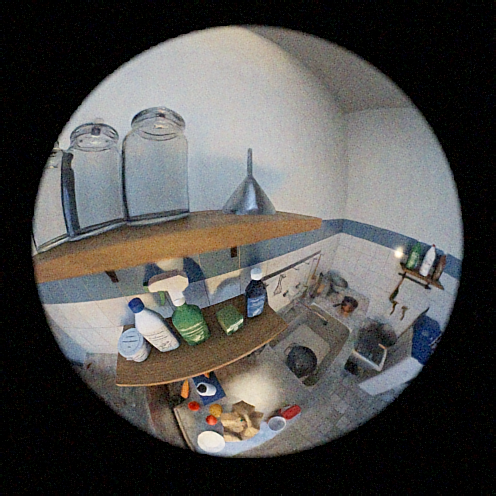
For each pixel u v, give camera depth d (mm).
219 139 257
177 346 231
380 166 539
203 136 233
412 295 358
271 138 334
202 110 195
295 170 443
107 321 188
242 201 191
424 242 291
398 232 531
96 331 148
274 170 388
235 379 377
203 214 200
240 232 113
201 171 269
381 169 541
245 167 329
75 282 108
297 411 137
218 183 306
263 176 373
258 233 126
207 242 98
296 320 822
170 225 109
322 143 495
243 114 253
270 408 211
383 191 593
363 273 883
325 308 829
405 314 377
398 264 538
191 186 270
